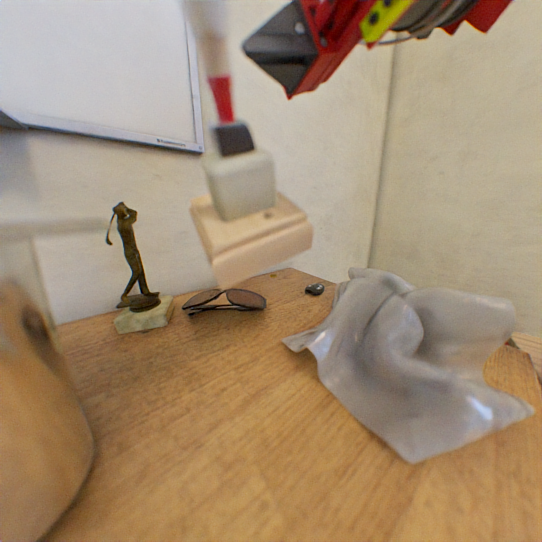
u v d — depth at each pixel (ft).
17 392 0.218
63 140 0.763
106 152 0.865
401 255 2.705
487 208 1.873
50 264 0.830
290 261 1.915
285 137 1.516
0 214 0.699
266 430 0.453
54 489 0.263
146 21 0.810
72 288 0.903
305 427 0.460
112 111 0.824
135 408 0.497
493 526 0.286
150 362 0.666
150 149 0.976
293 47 0.360
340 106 1.840
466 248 2.080
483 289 2.018
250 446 0.418
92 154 0.835
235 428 0.457
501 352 0.690
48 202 0.780
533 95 1.484
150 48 0.847
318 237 2.114
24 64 0.632
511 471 0.354
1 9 0.570
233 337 0.823
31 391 0.234
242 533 0.290
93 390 0.544
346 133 2.002
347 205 2.341
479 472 0.356
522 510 0.301
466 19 0.469
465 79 1.795
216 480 0.357
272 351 0.739
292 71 0.418
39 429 0.243
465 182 1.975
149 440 0.422
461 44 1.757
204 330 0.869
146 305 0.872
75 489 0.298
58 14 0.649
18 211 0.729
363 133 2.208
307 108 1.583
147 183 1.008
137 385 0.569
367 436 0.435
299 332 0.860
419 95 2.134
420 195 2.359
